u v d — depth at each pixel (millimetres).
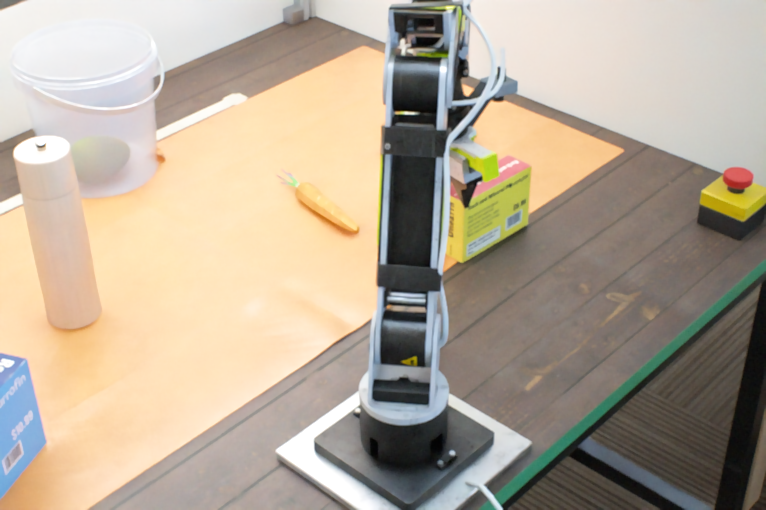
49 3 1865
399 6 1211
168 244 1651
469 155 1471
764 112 1698
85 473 1299
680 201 1731
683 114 1795
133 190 1772
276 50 2158
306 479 1289
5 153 1868
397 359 1232
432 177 1245
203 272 1598
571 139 1880
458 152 1492
